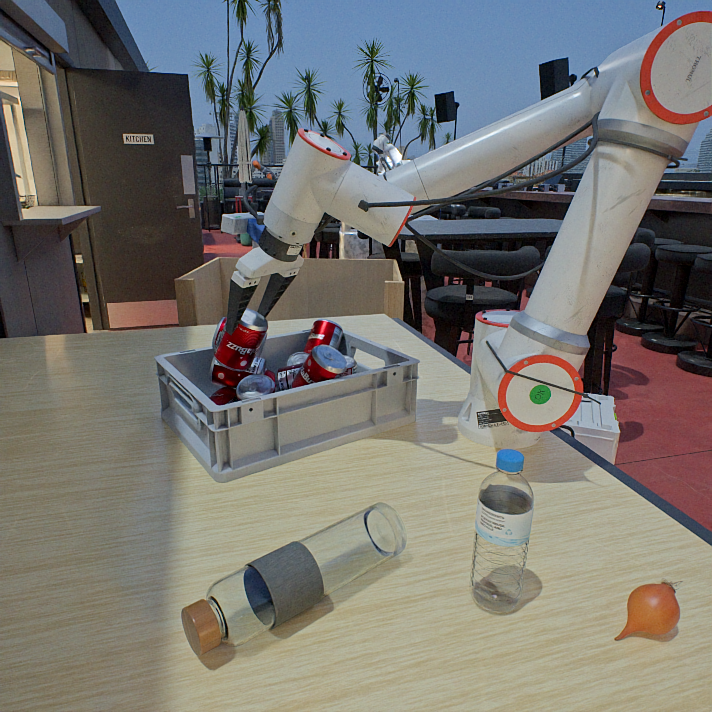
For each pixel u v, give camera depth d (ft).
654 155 2.165
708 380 11.718
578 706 1.546
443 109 45.544
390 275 8.872
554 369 2.417
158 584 1.994
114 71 13.258
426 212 2.626
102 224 14.216
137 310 15.137
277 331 5.239
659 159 2.178
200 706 1.538
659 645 1.750
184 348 4.706
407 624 1.824
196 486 2.623
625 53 2.218
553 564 2.112
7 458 2.868
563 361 2.403
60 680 1.613
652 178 2.206
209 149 41.356
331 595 1.948
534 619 1.849
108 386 3.851
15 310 8.075
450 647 1.736
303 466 2.811
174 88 13.747
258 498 2.529
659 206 15.252
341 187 2.387
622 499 2.543
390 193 2.421
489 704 1.550
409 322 10.919
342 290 8.979
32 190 16.241
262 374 3.108
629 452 8.618
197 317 7.212
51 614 1.855
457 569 2.082
